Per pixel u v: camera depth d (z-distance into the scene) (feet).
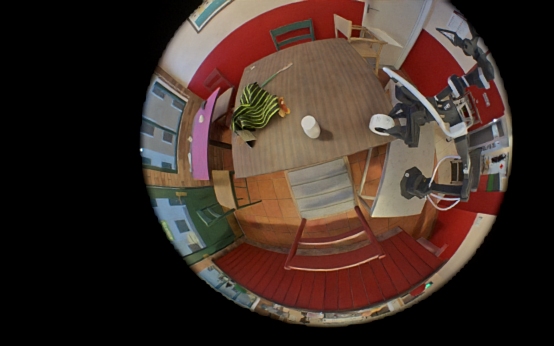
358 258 0.602
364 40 1.563
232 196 1.905
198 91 1.583
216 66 1.477
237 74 2.549
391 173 1.618
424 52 1.885
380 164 3.396
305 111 1.201
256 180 3.446
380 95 1.213
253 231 2.918
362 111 1.175
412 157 1.644
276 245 2.786
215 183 1.959
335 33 2.242
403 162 1.639
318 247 2.800
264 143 1.150
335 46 1.464
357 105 1.192
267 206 3.227
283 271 1.156
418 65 2.783
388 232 2.701
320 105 1.208
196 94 1.580
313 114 1.190
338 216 3.105
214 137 3.260
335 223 3.049
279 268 1.277
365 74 1.290
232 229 2.255
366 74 1.290
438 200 2.729
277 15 1.029
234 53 1.593
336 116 1.174
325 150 1.107
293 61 1.407
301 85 1.282
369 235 0.934
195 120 1.452
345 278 0.912
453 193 0.433
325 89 1.251
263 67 1.443
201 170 1.107
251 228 2.954
